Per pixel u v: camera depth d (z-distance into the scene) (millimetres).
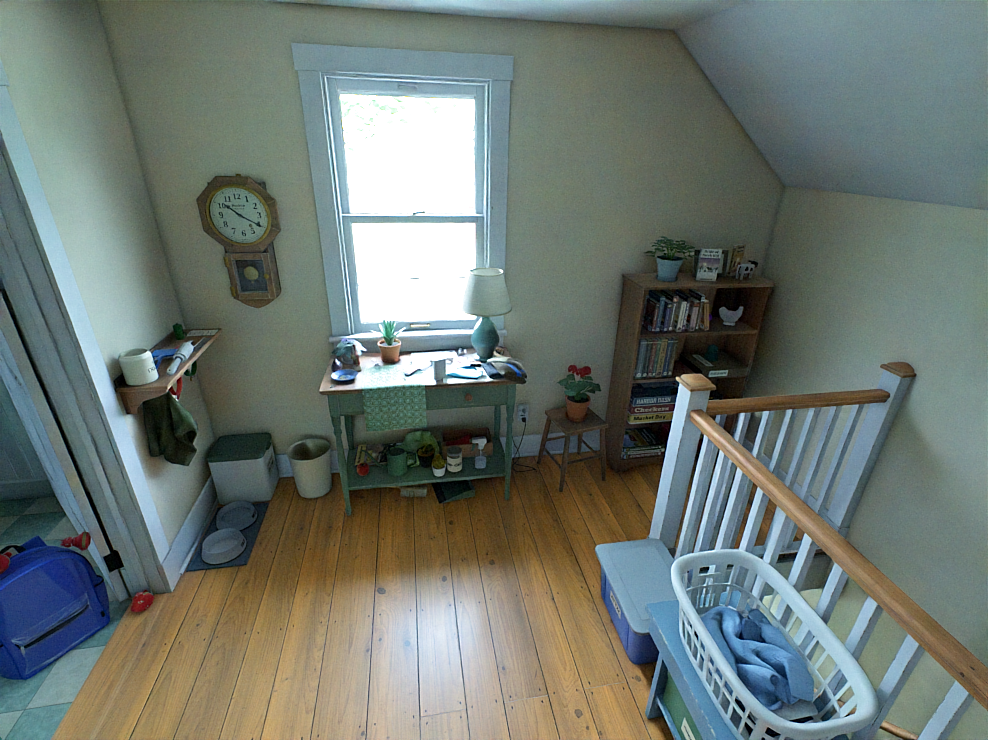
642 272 2921
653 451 3172
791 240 2817
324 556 2481
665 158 2661
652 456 3188
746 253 2989
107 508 2025
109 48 2059
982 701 1025
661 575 2094
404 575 2385
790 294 2846
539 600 2275
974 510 1965
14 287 1627
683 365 3109
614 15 2163
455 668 1974
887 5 1493
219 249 2461
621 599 1982
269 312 2635
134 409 2023
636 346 2793
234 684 1896
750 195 2836
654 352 2859
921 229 2106
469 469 2846
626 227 2786
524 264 2772
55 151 1703
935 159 1848
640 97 2509
